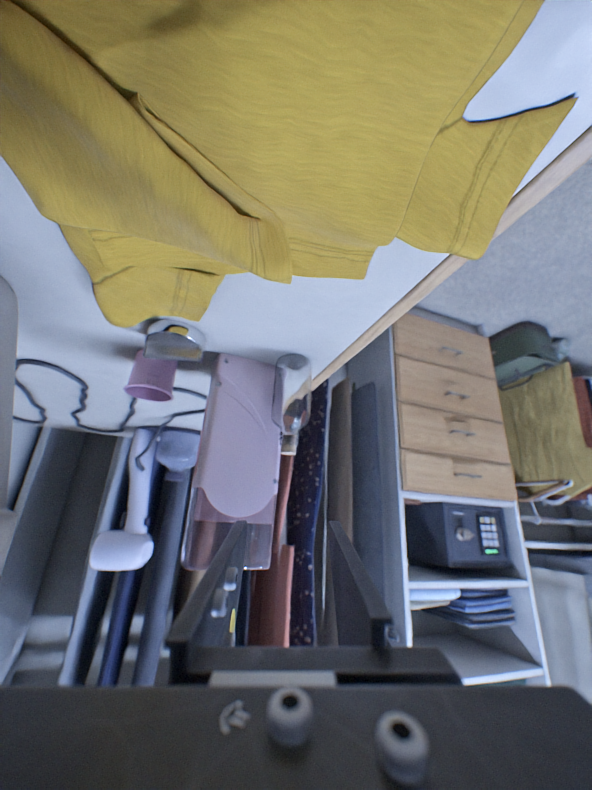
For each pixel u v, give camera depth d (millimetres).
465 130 133
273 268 178
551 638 1391
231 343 316
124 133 114
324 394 1122
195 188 134
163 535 790
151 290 226
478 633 1457
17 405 567
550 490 1477
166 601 749
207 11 92
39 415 625
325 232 175
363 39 96
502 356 1749
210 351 334
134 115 113
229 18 93
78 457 1213
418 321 1537
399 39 97
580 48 110
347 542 112
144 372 322
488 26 98
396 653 64
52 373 417
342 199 147
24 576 925
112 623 704
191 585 774
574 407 1648
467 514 1362
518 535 1368
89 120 109
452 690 51
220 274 211
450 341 1575
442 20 95
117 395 485
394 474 1257
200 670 59
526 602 1293
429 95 115
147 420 613
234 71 102
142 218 160
